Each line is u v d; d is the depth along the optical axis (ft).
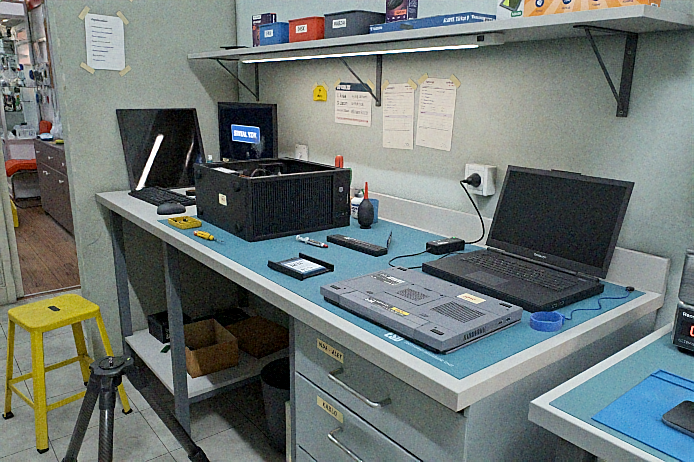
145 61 7.741
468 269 4.245
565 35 4.157
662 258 3.977
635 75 3.991
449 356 3.013
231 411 7.397
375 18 5.287
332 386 3.718
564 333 3.334
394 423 3.243
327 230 5.699
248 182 5.059
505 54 4.814
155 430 6.966
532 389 3.106
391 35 4.667
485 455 2.938
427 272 4.359
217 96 8.504
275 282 4.143
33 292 11.603
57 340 9.414
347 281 3.885
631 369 2.827
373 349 3.134
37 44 19.191
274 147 7.300
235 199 5.318
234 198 5.332
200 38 8.154
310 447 4.082
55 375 8.269
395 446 3.268
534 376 3.089
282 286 4.067
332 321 3.468
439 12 5.319
